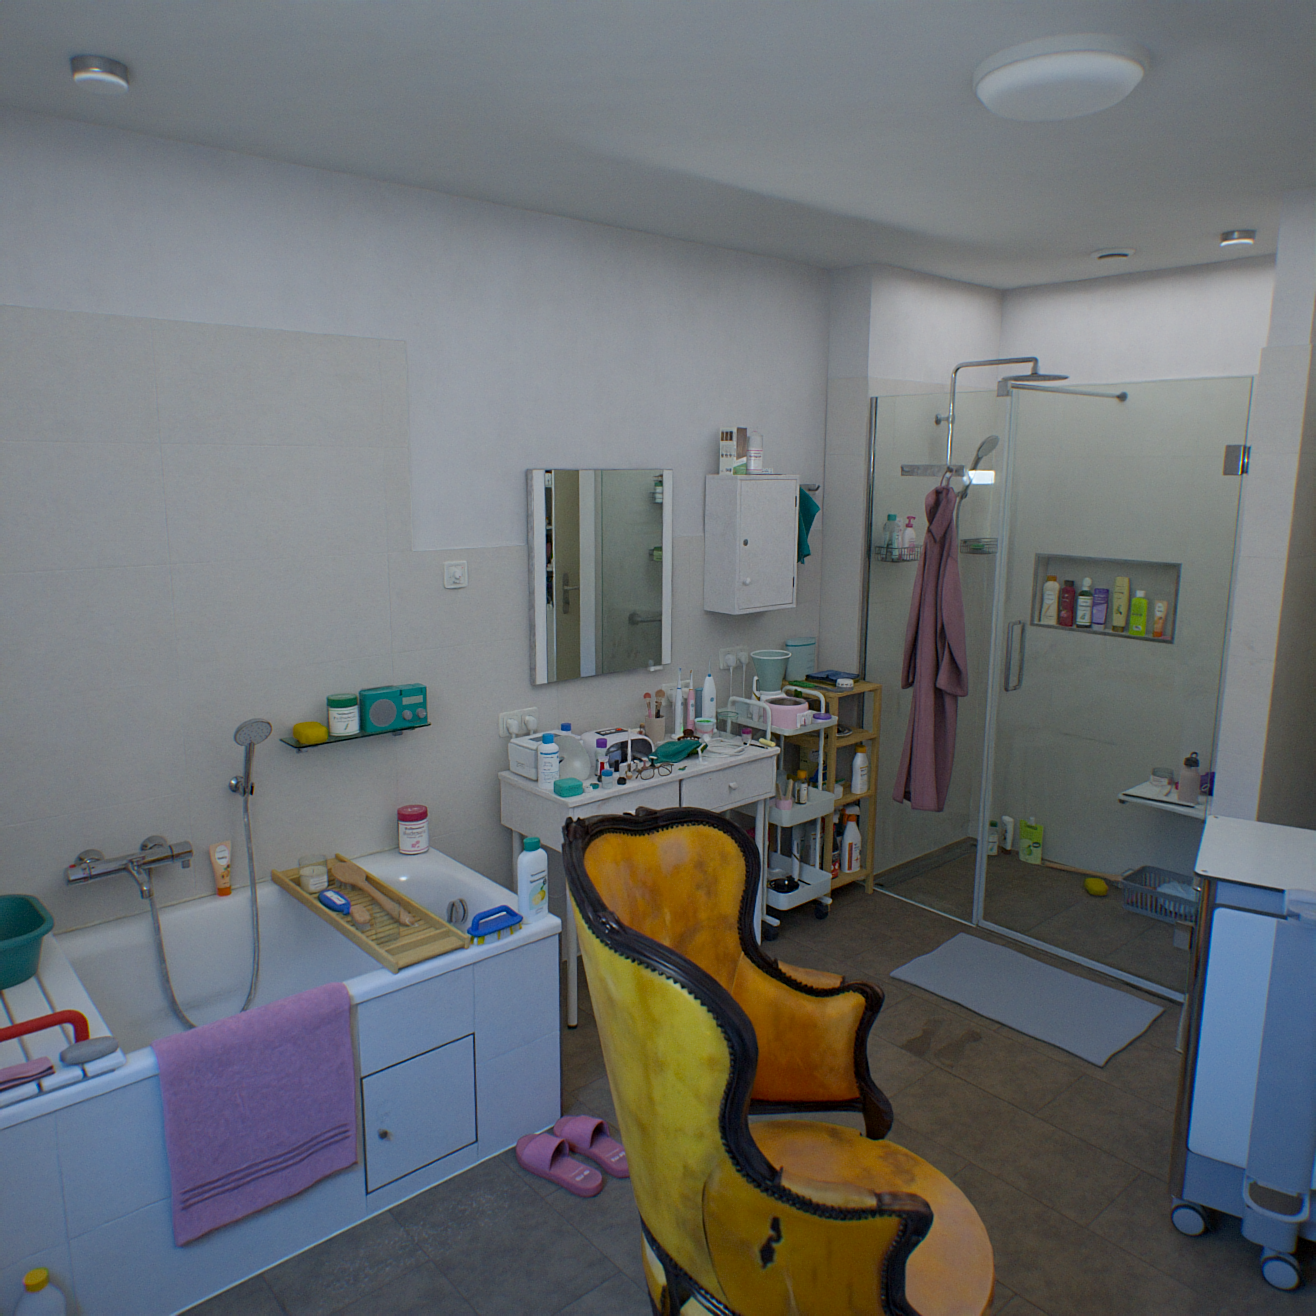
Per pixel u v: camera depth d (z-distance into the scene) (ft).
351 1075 7.571
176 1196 6.826
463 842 10.920
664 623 12.227
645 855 6.358
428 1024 8.038
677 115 7.555
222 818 9.203
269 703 9.335
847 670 13.977
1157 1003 11.184
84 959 8.365
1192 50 6.317
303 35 6.182
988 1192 8.254
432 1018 8.055
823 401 13.715
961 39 6.177
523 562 10.917
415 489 10.017
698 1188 4.991
